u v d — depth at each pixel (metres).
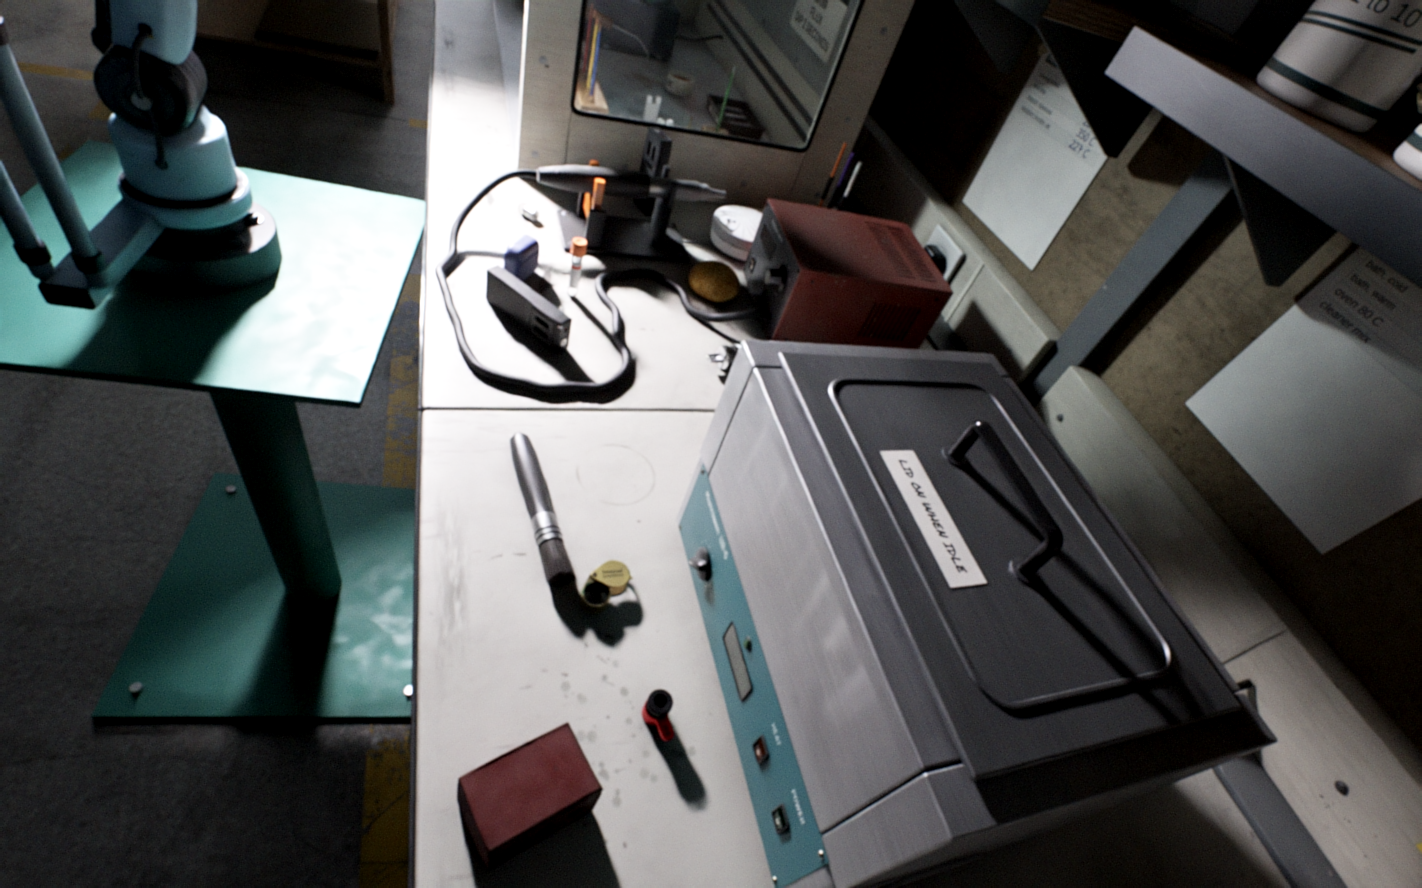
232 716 1.191
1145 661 0.369
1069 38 0.659
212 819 1.098
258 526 1.437
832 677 0.369
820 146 1.078
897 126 1.209
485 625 0.526
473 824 0.405
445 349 0.714
